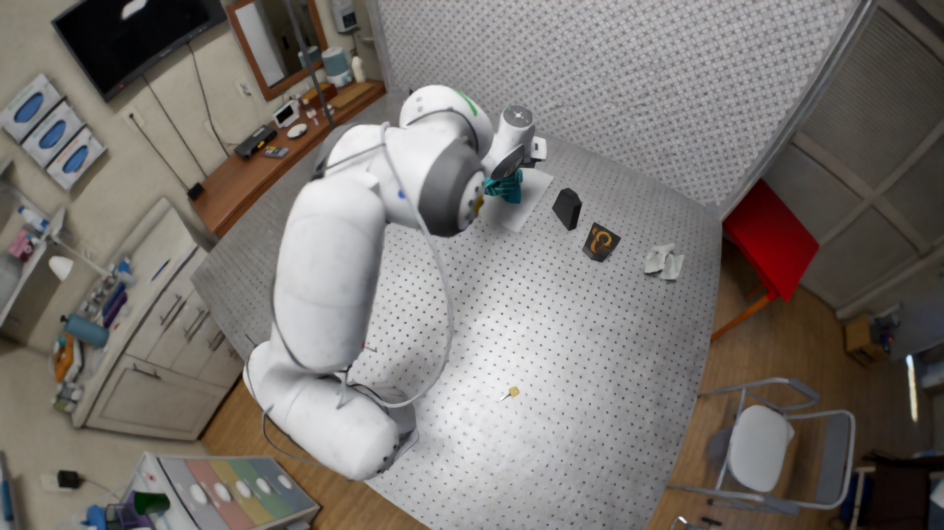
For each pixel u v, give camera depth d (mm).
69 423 411
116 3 341
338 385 334
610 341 707
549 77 931
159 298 806
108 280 738
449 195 279
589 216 915
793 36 367
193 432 1093
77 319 504
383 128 298
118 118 611
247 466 920
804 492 856
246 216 966
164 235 906
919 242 648
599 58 778
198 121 980
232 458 883
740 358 1419
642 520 465
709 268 804
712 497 1016
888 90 470
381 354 705
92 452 439
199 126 997
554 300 772
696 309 736
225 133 1147
